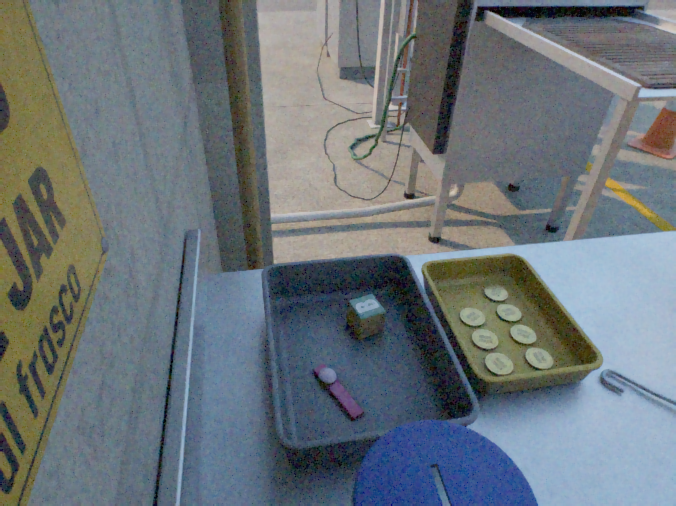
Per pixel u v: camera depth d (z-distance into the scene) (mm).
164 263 368
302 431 373
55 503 156
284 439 322
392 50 2615
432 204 2225
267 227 876
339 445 324
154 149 369
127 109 296
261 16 5650
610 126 1068
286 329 458
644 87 1031
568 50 1169
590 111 1842
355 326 447
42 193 163
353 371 421
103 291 222
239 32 522
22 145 152
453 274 518
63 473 164
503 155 1892
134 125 311
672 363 443
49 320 160
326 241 2100
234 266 917
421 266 546
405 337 455
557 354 444
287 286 483
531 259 563
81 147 209
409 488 223
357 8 3462
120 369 237
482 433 380
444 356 395
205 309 468
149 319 305
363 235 2145
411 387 409
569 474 355
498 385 393
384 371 422
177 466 289
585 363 424
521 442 375
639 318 489
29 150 157
